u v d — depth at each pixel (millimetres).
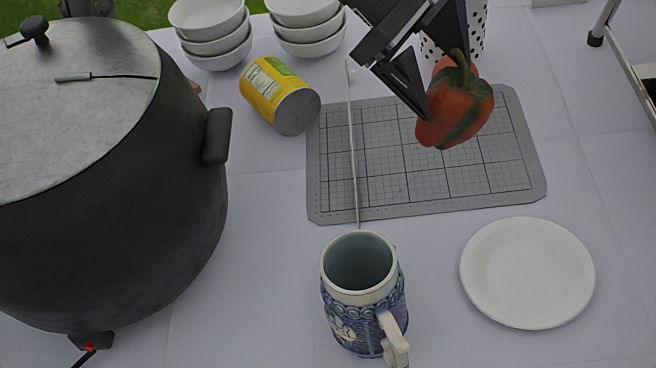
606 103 839
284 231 771
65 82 578
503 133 825
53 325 625
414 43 978
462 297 679
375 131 859
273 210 796
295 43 1003
